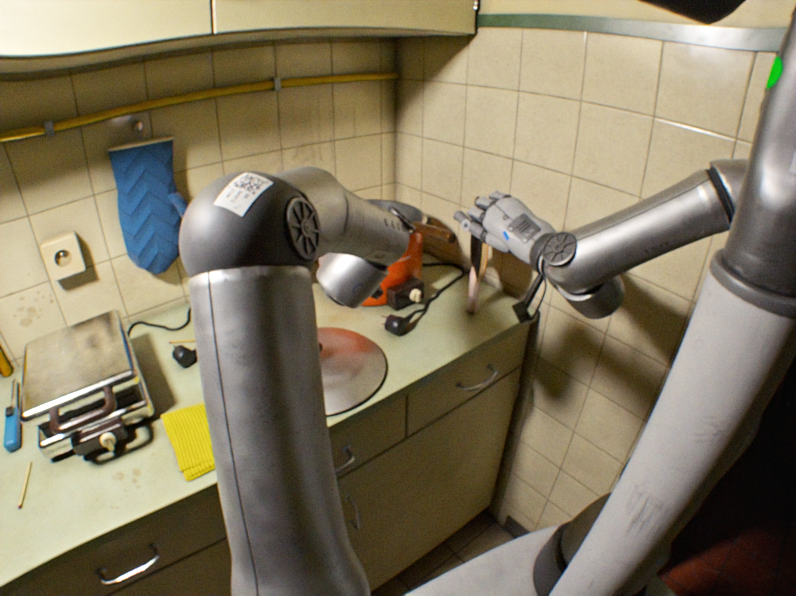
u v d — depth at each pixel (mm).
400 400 819
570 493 1105
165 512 544
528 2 750
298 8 619
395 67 1115
